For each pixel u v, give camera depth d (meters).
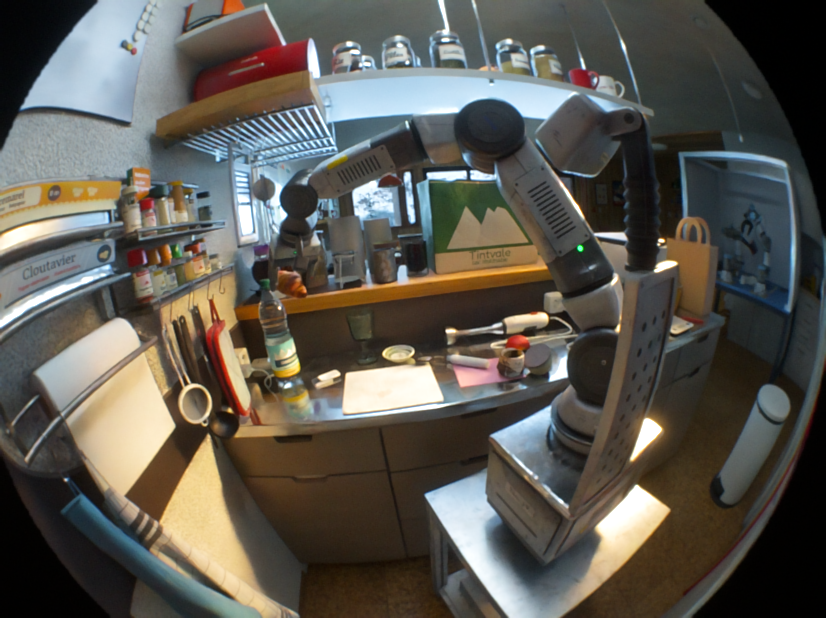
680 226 0.925
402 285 0.967
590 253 0.346
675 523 0.710
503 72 0.668
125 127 0.364
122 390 0.291
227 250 0.917
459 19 1.142
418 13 1.085
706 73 0.777
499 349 0.923
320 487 0.754
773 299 0.899
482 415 0.732
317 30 1.141
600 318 0.343
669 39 0.692
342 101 0.788
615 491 0.322
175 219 0.505
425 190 1.051
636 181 0.186
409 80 0.685
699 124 1.822
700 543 0.486
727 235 1.367
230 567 0.485
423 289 0.977
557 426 0.405
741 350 1.680
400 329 1.023
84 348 0.239
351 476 0.750
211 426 0.541
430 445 0.742
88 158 0.277
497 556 0.418
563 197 0.349
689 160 1.602
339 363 0.952
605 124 0.189
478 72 0.665
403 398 0.729
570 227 0.350
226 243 0.911
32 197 0.122
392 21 1.155
